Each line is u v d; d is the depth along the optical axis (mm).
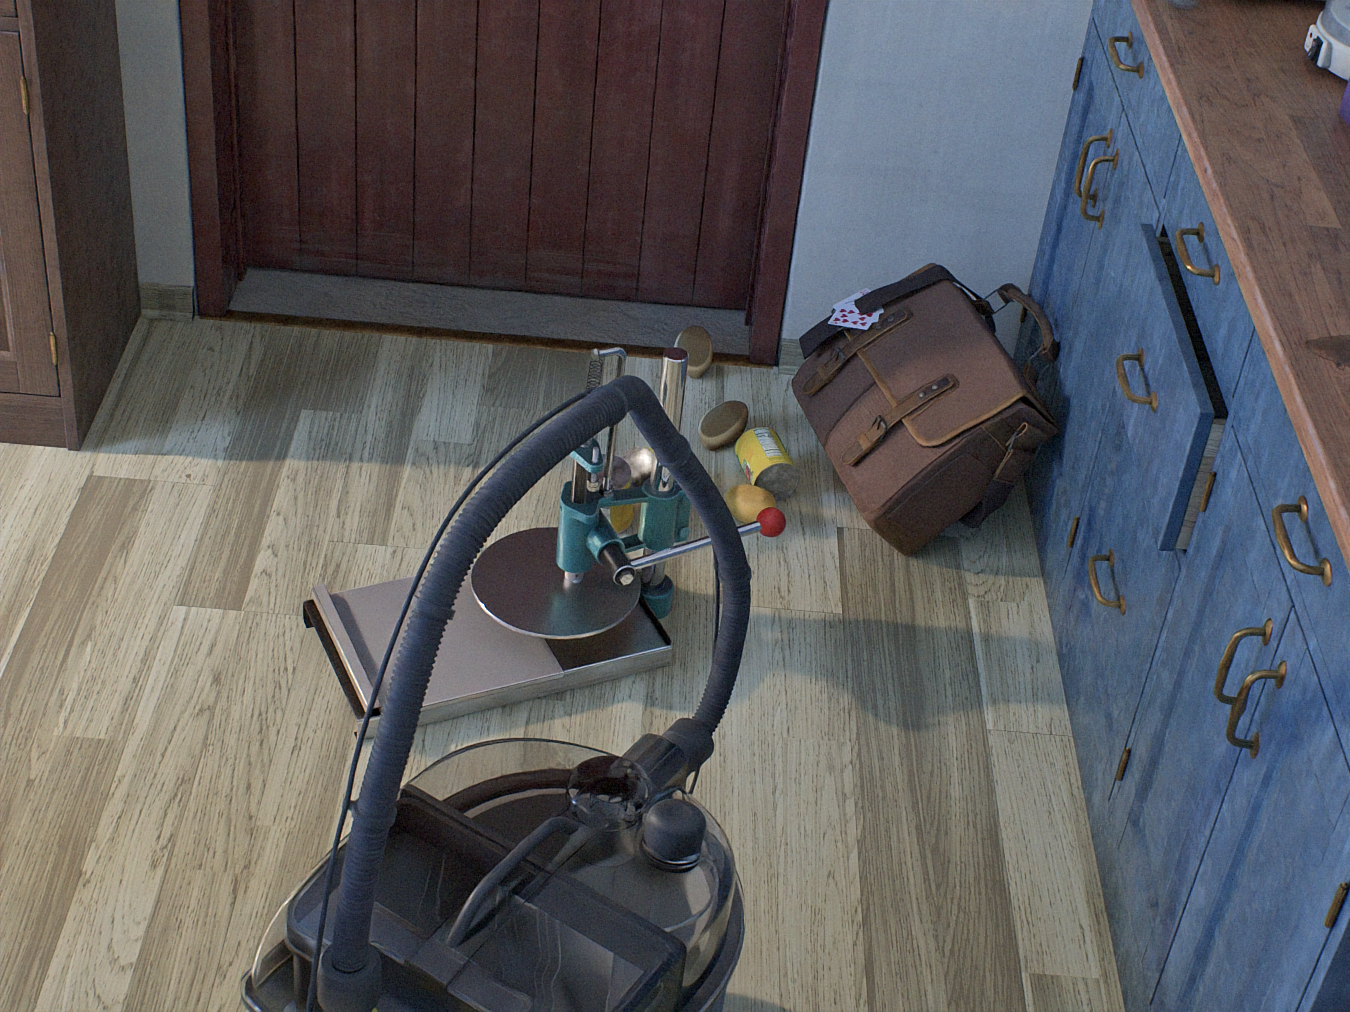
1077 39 3130
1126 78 2804
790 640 2929
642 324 3573
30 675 2734
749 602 2247
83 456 3129
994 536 3170
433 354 3439
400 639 2798
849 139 3241
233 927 2422
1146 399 2400
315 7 3298
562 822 2055
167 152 3286
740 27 3300
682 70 3348
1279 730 1967
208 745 2659
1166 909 2283
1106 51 2944
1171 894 2269
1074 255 3059
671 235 3536
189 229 3373
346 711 2732
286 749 2666
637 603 2906
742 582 2209
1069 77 3168
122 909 2429
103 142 3119
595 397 1756
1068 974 2477
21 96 2775
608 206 3504
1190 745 2254
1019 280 3390
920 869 2594
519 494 1670
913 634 2964
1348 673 1795
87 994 2326
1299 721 1909
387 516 3076
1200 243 2374
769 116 3394
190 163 3295
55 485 3066
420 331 3487
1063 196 3159
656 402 1937
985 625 2995
